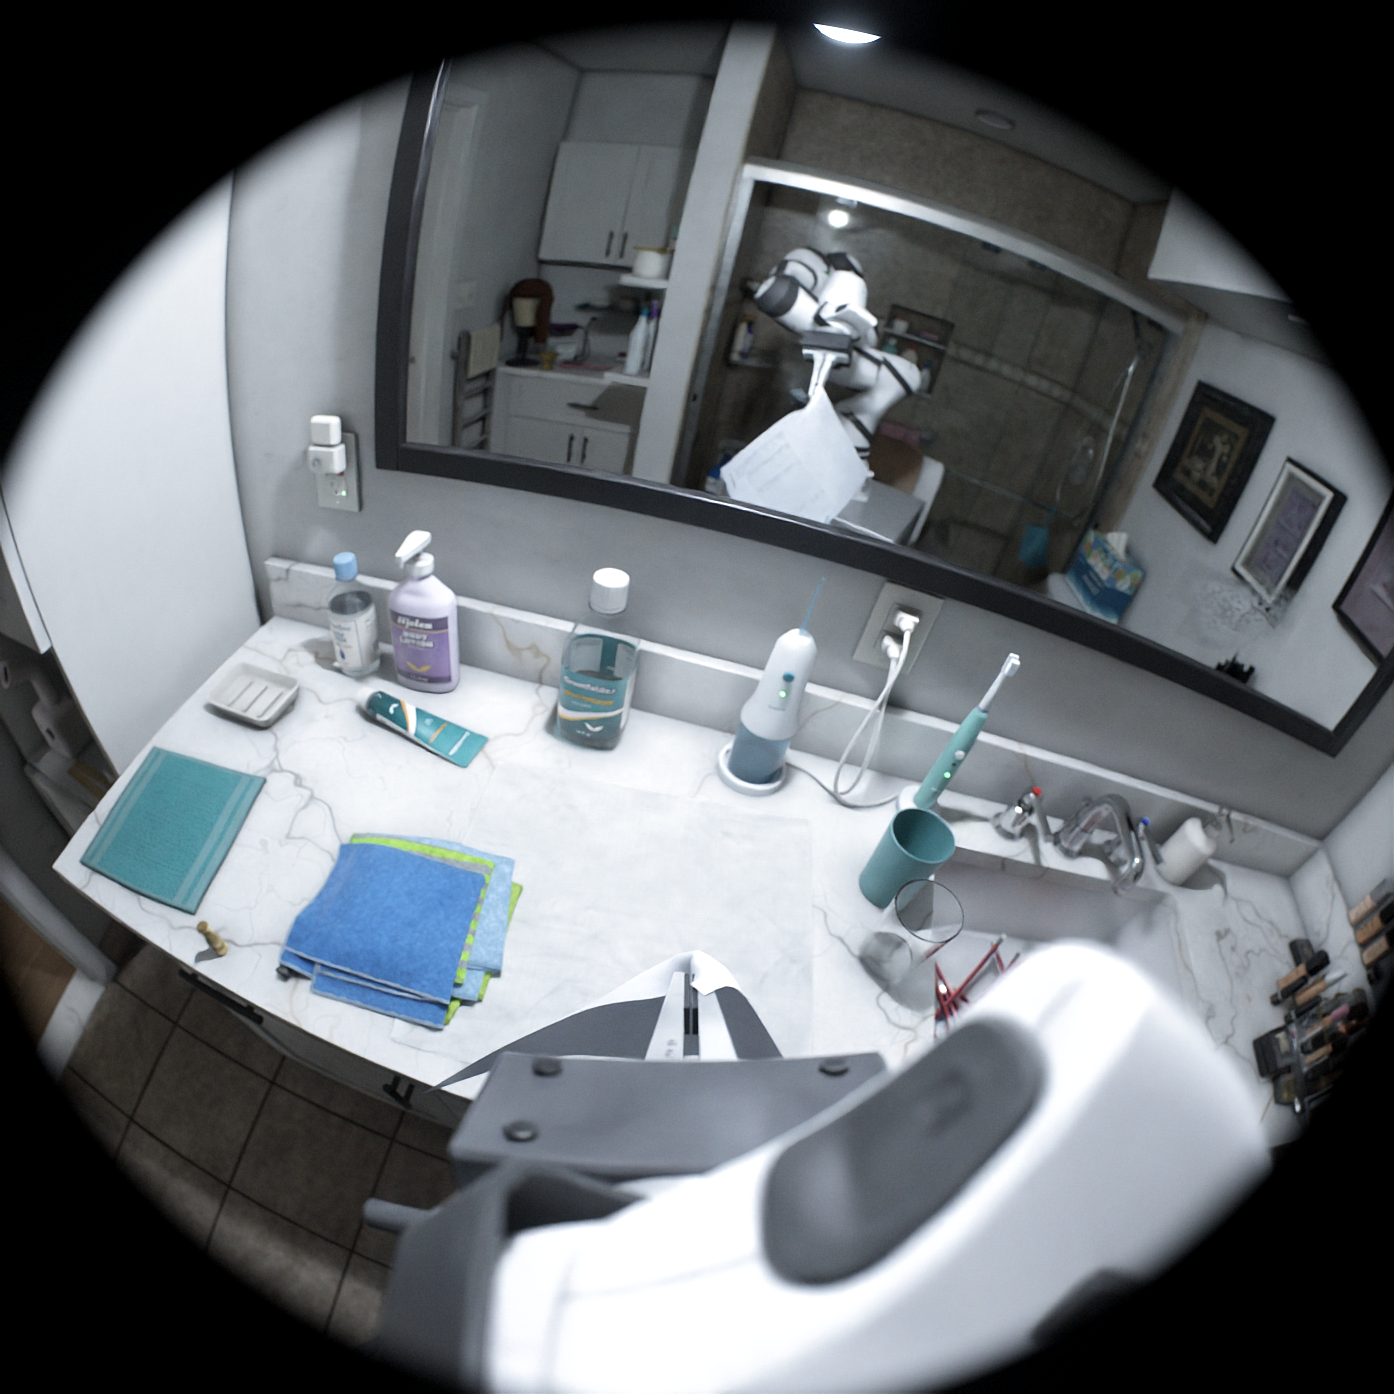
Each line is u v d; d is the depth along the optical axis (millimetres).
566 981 562
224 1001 534
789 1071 118
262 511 755
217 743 665
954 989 778
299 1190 891
